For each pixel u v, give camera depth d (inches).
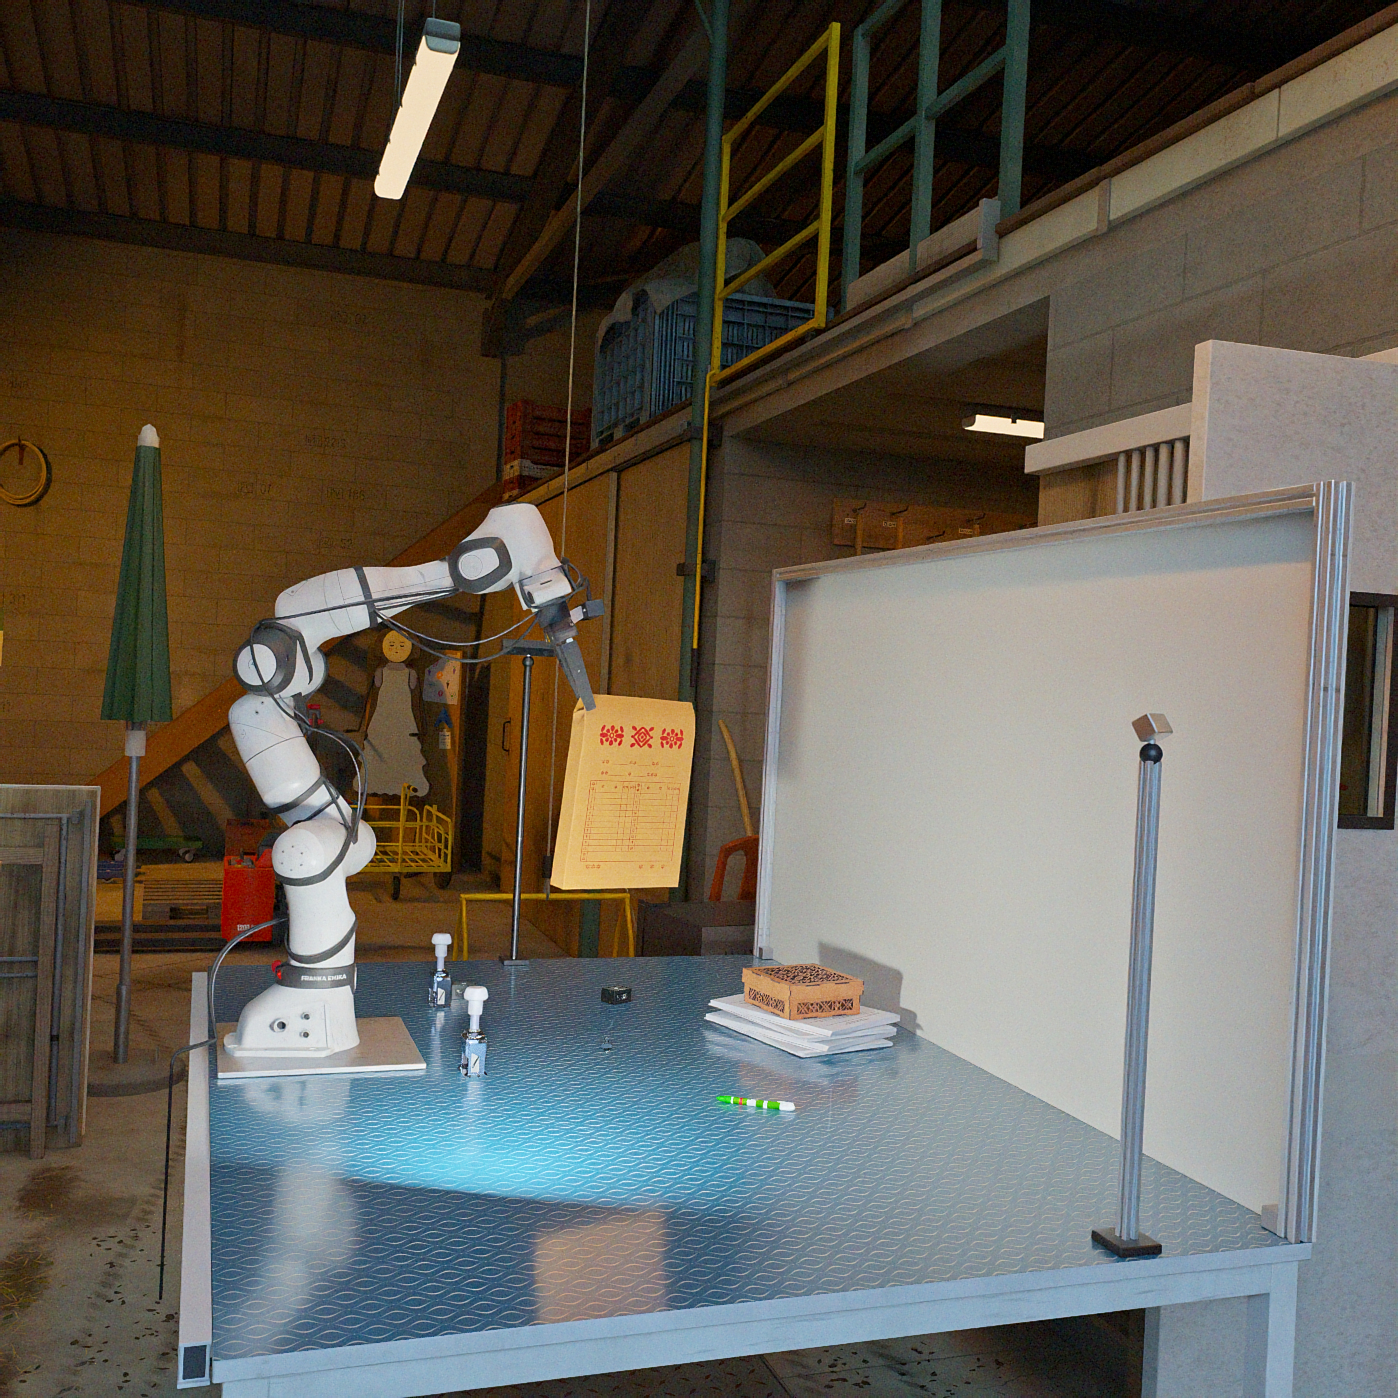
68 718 417.66
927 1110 87.81
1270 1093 72.21
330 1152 75.02
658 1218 67.98
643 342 291.00
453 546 416.36
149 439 195.92
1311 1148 68.98
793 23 330.66
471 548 91.91
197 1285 58.64
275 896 300.49
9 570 411.54
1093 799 87.43
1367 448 86.14
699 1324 58.52
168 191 401.64
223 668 431.39
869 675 117.49
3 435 410.13
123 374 420.13
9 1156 165.73
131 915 197.54
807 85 355.10
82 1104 169.95
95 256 416.86
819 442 231.26
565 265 448.15
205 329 427.24
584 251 444.88
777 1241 65.87
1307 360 84.81
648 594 261.89
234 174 392.57
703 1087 90.42
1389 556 86.78
